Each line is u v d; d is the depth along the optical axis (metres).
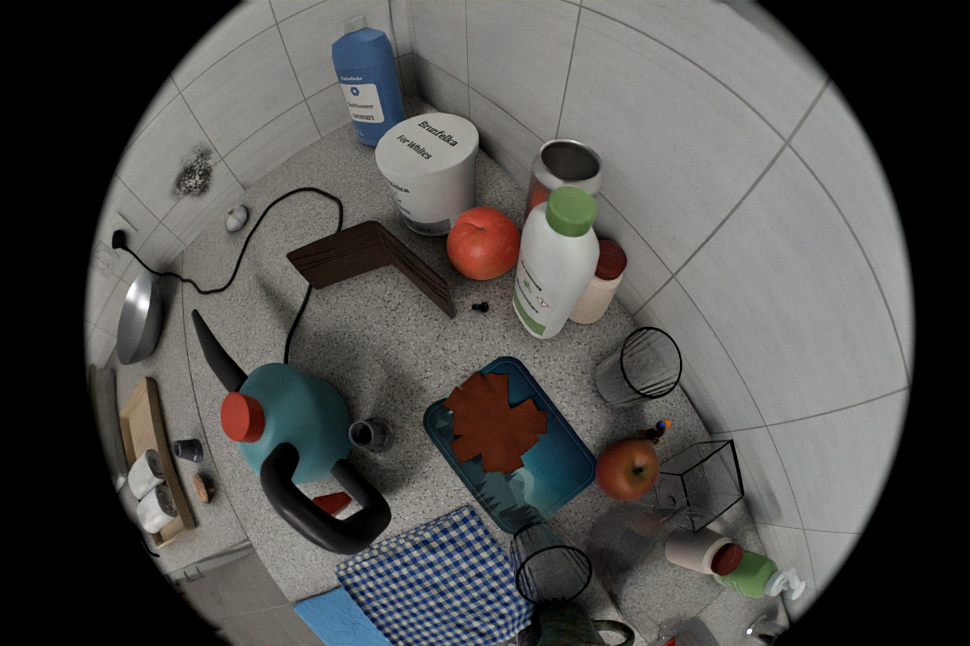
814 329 0.159
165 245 0.382
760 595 0.172
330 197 0.441
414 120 0.330
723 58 0.110
